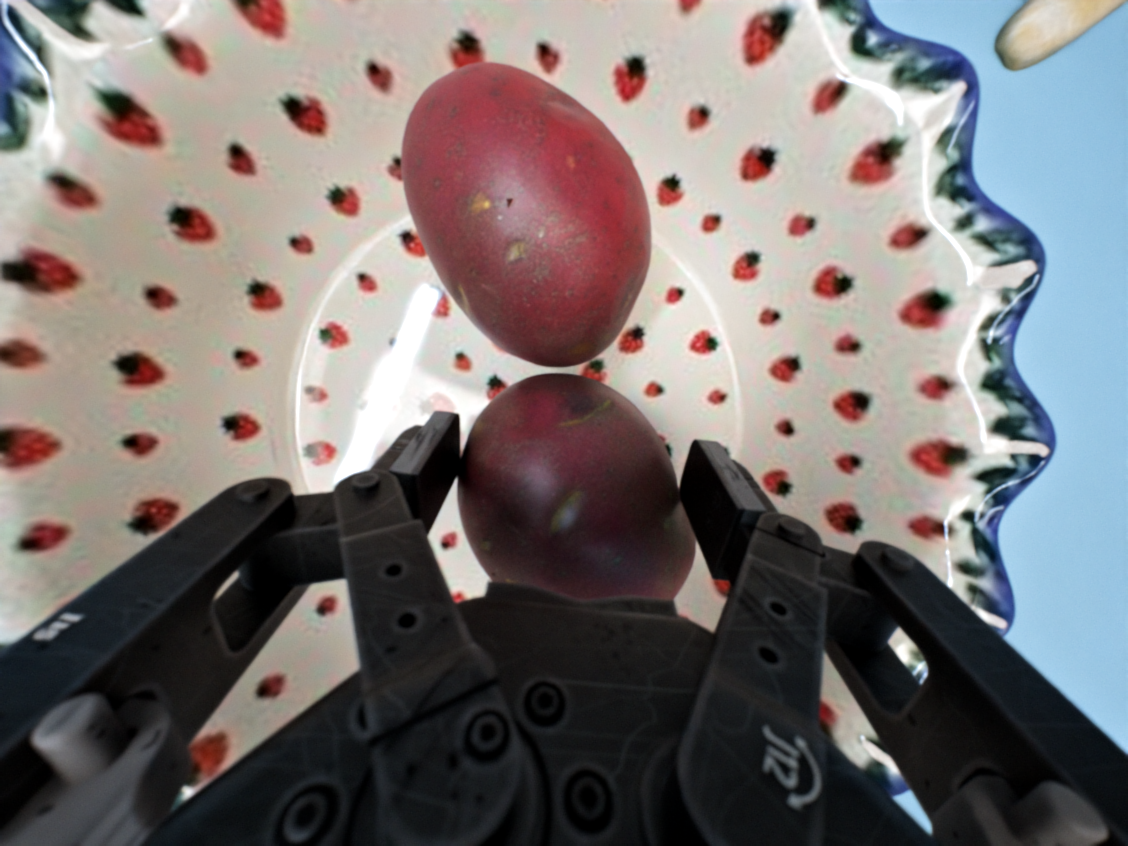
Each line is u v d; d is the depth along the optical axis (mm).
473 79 95
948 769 59
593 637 57
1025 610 201
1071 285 194
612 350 170
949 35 183
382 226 159
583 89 129
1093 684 206
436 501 107
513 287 102
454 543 170
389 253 162
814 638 54
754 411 168
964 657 60
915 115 97
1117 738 209
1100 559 202
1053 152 189
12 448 94
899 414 119
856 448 131
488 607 60
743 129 122
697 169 139
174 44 91
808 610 58
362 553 59
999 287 99
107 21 85
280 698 122
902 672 79
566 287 101
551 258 97
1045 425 99
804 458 148
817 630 55
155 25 89
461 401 167
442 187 98
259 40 99
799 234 131
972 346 105
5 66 84
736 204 140
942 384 109
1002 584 102
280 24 98
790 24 98
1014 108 187
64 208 94
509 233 95
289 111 114
